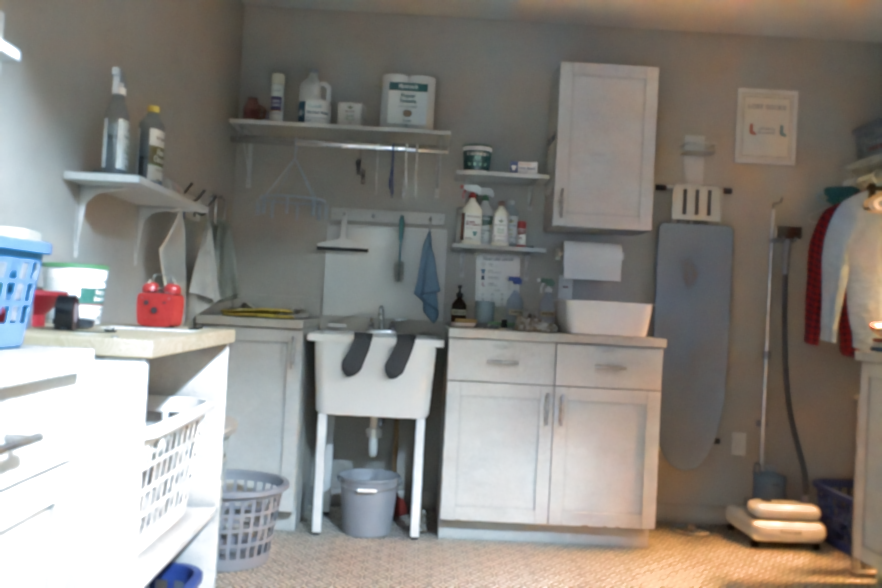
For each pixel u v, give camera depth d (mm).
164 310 2078
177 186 2872
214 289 3541
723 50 4388
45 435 1354
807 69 4395
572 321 3779
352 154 4341
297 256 4326
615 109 4051
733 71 4387
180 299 2103
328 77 4346
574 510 3728
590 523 3720
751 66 4390
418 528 3748
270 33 4344
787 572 3555
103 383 1536
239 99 4335
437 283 4238
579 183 4041
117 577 1530
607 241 4358
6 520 1239
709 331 4264
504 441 3727
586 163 4044
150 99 2966
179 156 3348
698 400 4258
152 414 2183
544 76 4368
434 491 4318
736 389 4357
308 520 3985
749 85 4388
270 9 4346
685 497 4342
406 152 4075
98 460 1533
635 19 4253
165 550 1788
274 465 3706
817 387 4366
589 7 4121
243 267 4320
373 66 4351
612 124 4049
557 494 3720
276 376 3713
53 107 2206
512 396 3724
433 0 4138
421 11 4301
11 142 1994
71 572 1529
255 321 3682
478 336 3699
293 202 4183
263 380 3712
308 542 3624
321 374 3728
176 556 2178
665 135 4374
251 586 3036
